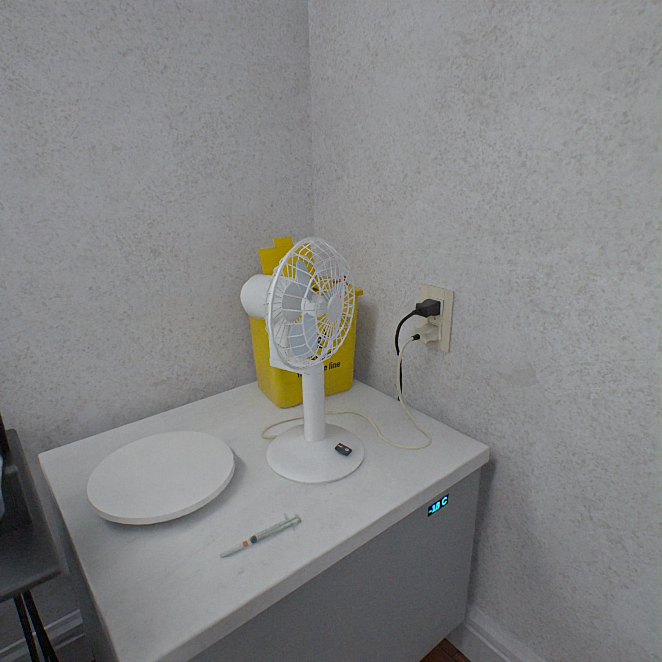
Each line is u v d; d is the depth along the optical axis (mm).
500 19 650
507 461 811
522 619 866
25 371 790
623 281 605
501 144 690
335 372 953
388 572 717
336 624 667
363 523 633
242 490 700
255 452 789
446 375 874
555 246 663
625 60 550
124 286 854
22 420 807
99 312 839
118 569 570
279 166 987
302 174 1026
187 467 702
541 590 817
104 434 849
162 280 895
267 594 543
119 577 559
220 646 535
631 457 648
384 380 1014
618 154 577
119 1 739
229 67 870
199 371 994
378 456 773
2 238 724
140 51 774
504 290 741
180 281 917
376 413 901
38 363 799
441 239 812
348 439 785
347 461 735
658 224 561
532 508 793
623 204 585
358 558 659
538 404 740
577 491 722
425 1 733
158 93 807
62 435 854
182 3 794
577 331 666
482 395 820
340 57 899
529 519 803
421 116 787
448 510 784
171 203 868
